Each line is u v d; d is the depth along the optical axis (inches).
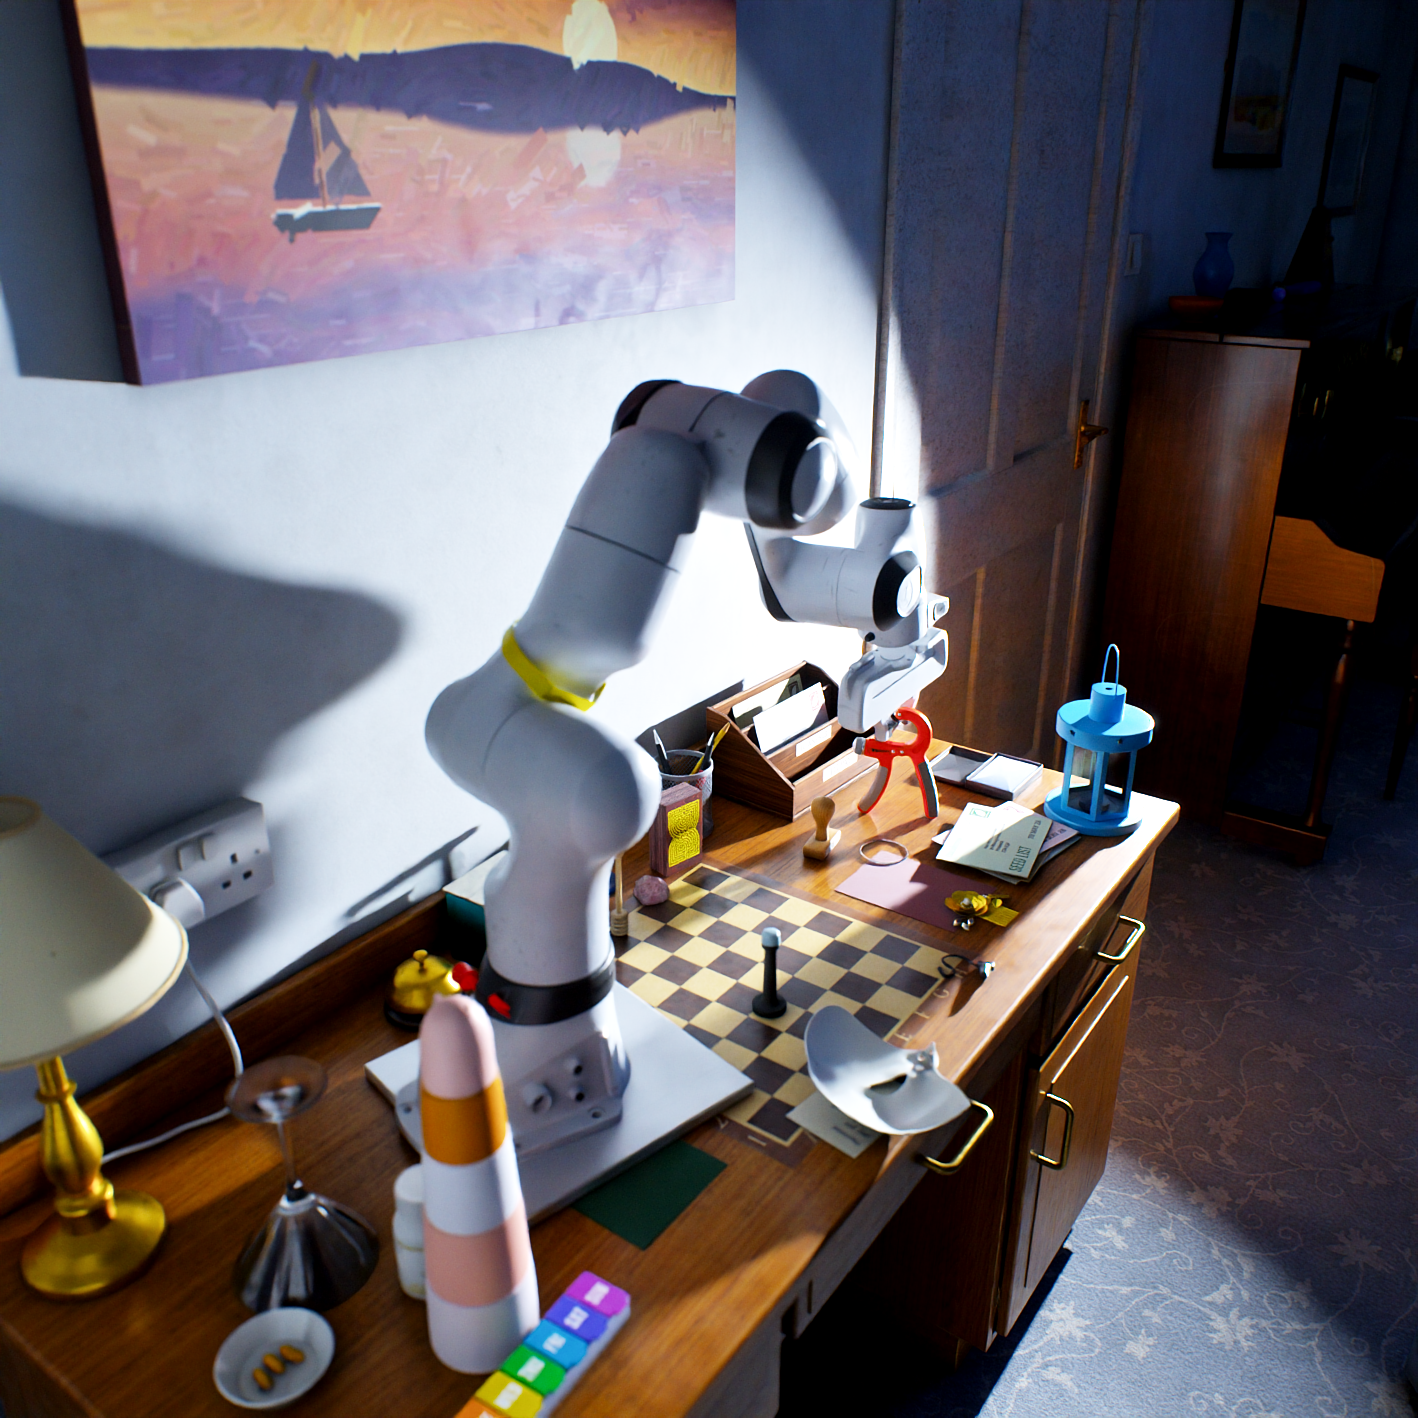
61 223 37.00
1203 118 117.47
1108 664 123.53
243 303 41.28
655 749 68.09
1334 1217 79.32
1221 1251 76.94
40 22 35.27
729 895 60.43
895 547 58.06
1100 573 123.06
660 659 66.56
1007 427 96.85
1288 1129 86.65
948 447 89.52
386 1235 41.28
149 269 38.46
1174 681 120.10
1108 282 107.05
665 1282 39.48
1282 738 145.66
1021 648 110.67
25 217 36.15
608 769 38.78
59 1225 40.03
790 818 67.05
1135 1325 72.07
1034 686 115.68
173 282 39.18
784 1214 42.02
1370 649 161.28
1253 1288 74.36
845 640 83.00
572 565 40.83
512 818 40.71
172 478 41.73
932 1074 47.22
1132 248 108.88
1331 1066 92.67
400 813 53.73
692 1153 44.61
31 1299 38.94
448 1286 35.47
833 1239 41.52
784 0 62.33
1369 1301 73.38
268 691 46.80
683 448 41.26
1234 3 117.34
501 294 50.33
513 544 55.58
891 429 80.35
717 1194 42.86
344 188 43.37
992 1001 52.66
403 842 54.27
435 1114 33.58
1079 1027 64.49
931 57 75.16
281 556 45.91
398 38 43.73
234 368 41.56
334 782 50.38
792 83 64.42
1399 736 128.57
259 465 44.30
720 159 59.56
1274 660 133.00
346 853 51.76
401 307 46.49
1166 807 68.40
